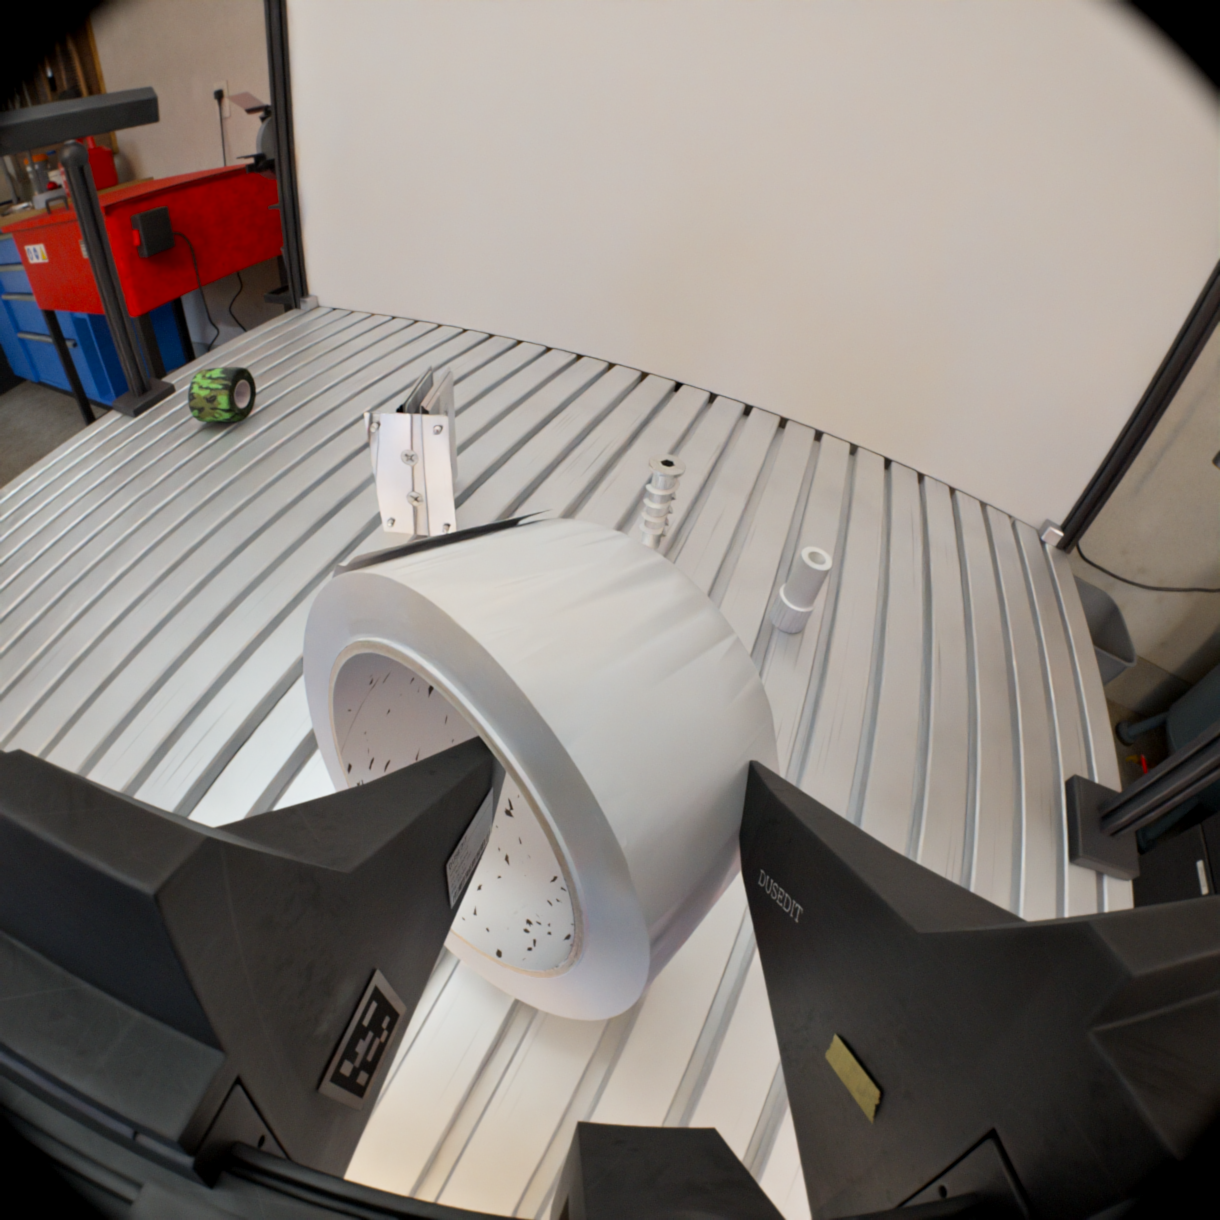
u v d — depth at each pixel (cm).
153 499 35.5
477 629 7.9
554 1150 15.6
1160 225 25.0
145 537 32.7
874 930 5.4
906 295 40.1
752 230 41.8
